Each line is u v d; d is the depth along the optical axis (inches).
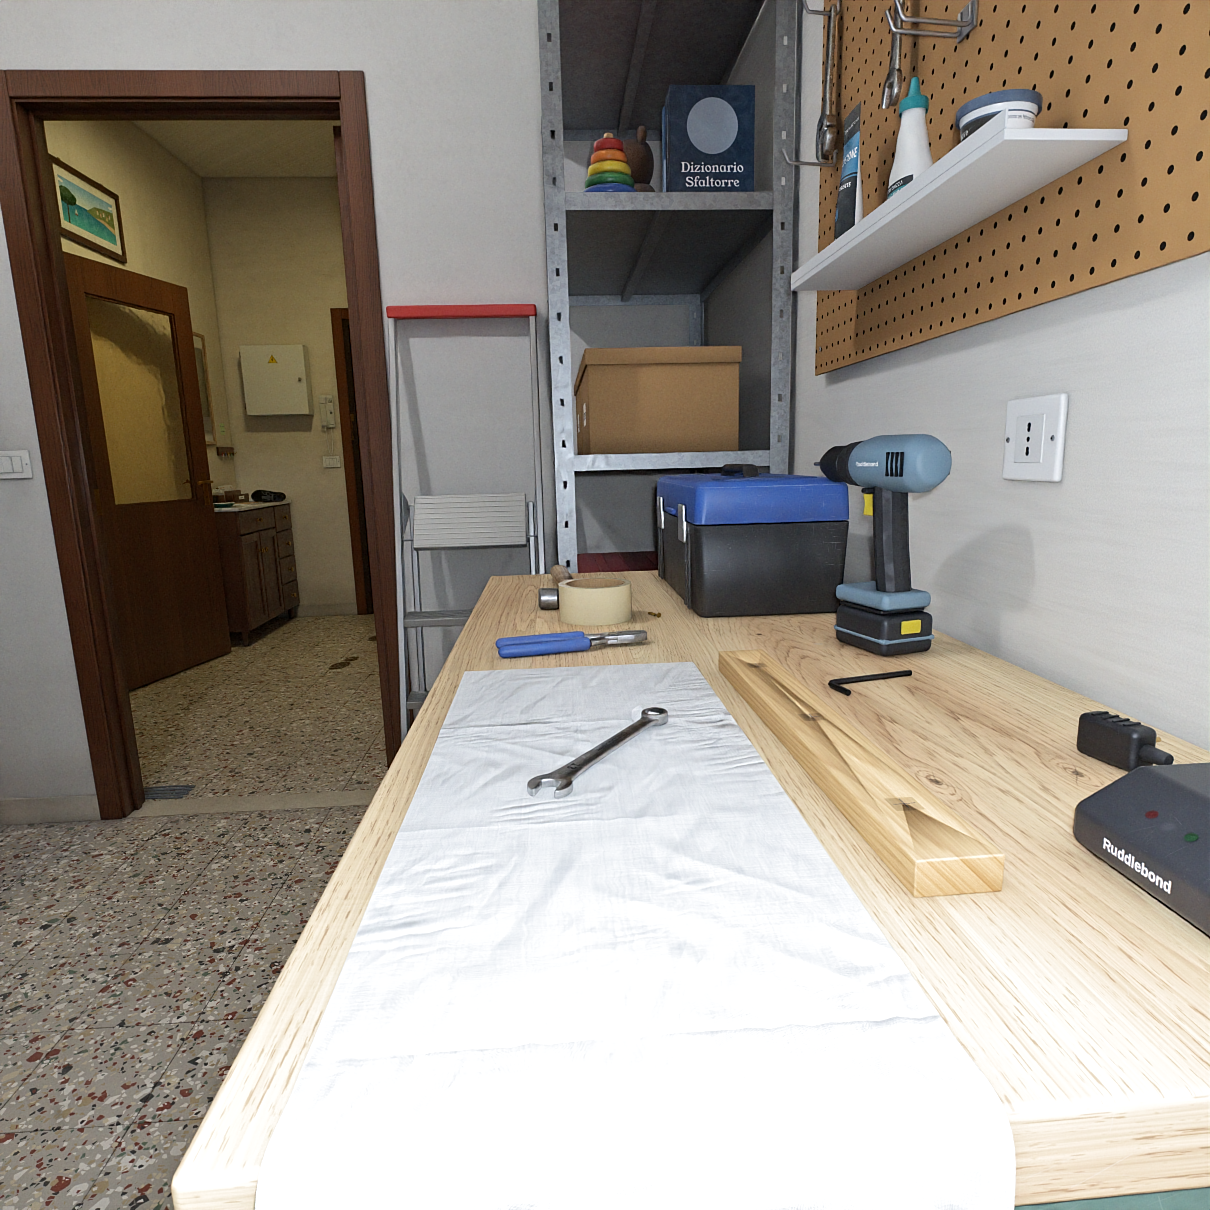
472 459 93.31
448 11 84.01
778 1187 9.58
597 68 72.62
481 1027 11.67
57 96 82.47
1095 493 26.61
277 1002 12.37
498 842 17.34
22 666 94.14
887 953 13.15
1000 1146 9.76
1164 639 23.81
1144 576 24.53
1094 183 24.81
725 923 14.12
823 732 21.50
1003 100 25.38
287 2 82.74
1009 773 20.39
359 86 84.33
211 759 117.84
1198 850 13.70
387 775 21.35
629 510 95.85
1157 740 20.78
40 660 94.16
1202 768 15.94
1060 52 26.16
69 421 90.12
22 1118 52.89
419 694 87.24
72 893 81.20
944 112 33.84
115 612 98.06
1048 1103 10.10
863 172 42.65
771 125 62.15
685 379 60.43
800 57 54.65
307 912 76.74
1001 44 29.47
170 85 83.00
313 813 98.60
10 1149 50.45
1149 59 22.35
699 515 39.74
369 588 227.77
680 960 13.11
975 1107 9.98
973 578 34.66
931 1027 11.41
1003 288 30.01
